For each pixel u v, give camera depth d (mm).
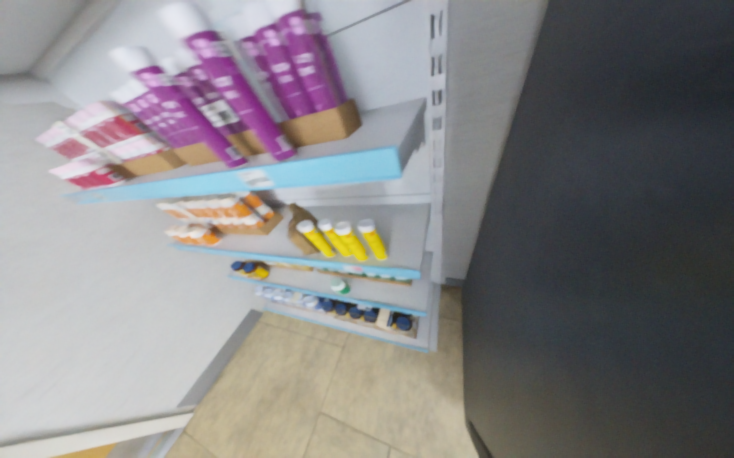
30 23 343
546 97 214
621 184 115
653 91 100
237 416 918
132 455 829
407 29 275
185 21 140
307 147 268
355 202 638
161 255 841
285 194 698
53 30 378
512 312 280
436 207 558
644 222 101
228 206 536
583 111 152
